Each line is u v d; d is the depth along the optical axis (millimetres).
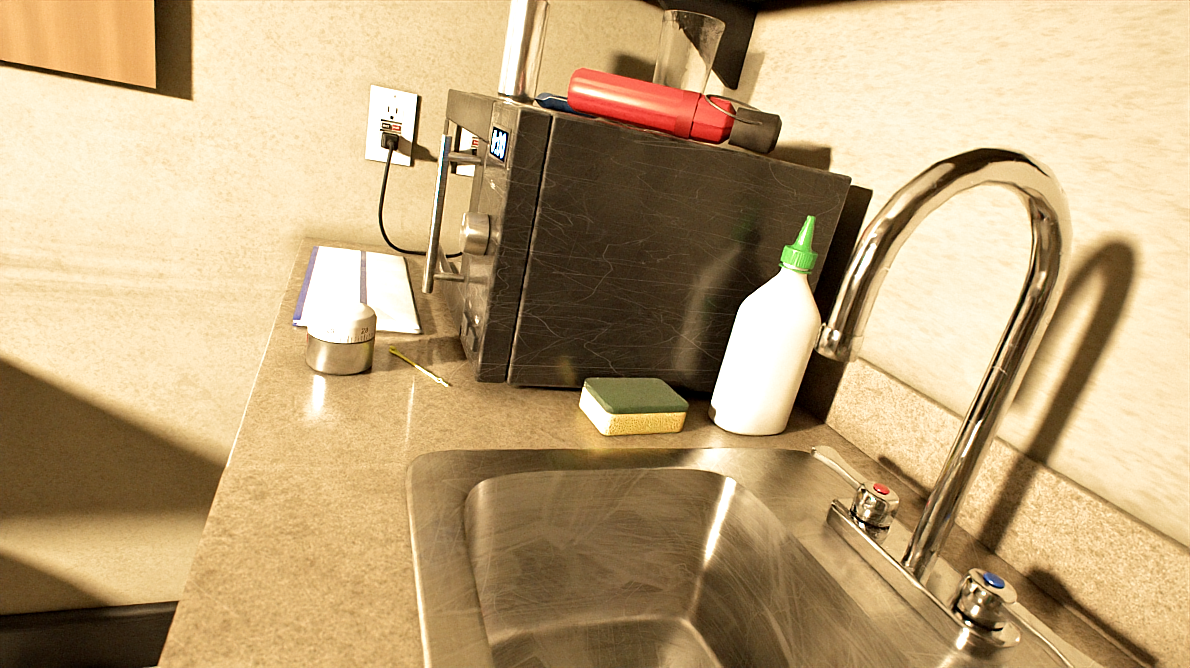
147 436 1060
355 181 1021
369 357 610
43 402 987
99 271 946
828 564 465
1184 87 448
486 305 584
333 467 458
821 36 806
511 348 609
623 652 535
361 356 598
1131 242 471
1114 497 469
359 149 1005
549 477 509
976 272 585
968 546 538
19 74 831
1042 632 376
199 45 884
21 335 943
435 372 643
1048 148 532
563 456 532
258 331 1057
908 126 669
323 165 996
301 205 1007
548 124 537
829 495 564
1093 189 498
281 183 985
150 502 1104
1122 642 446
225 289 1015
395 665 315
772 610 504
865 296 331
